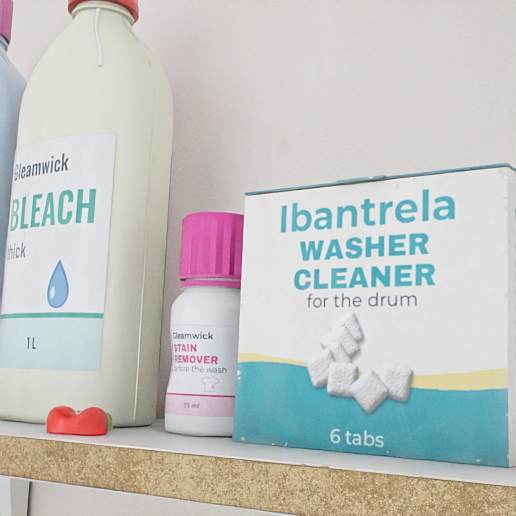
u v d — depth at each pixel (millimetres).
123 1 464
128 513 523
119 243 419
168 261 537
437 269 312
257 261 360
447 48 458
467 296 304
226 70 536
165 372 525
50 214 430
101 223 417
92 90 430
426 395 307
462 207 310
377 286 325
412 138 460
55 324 416
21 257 440
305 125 498
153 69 449
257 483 282
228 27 541
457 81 452
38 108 451
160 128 445
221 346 383
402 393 313
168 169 451
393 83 472
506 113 435
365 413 320
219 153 529
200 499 293
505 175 302
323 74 497
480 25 450
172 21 567
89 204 419
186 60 555
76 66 440
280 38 518
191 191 536
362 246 331
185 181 540
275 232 357
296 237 350
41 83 454
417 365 311
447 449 299
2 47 535
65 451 330
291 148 501
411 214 321
